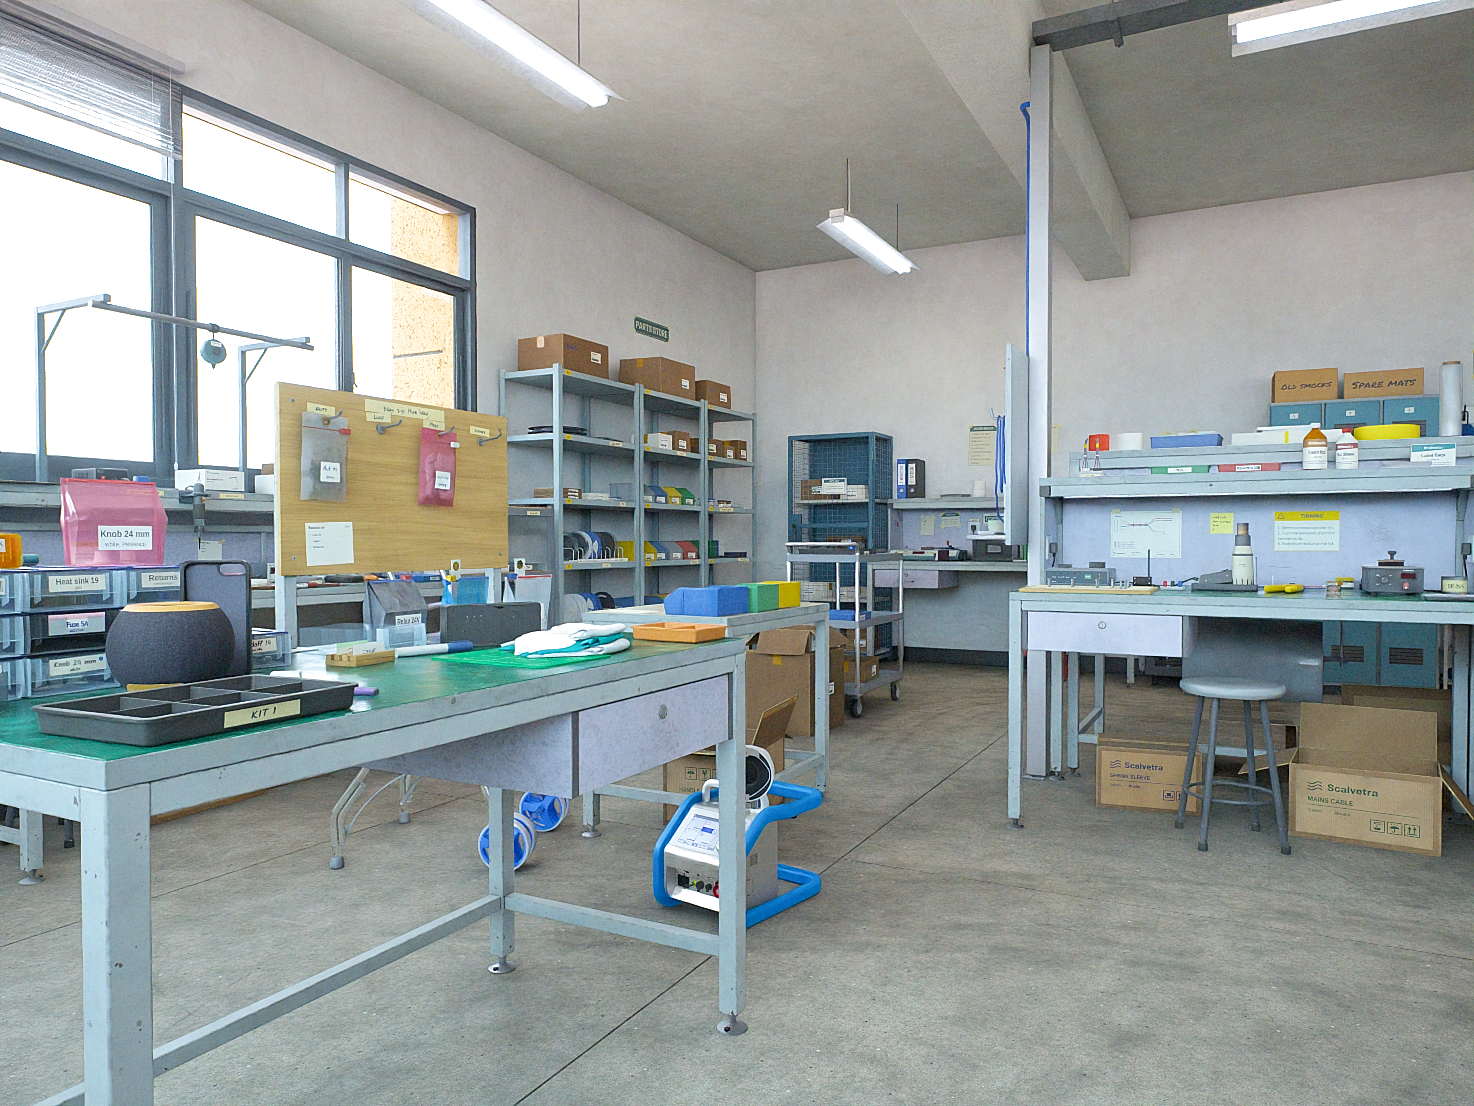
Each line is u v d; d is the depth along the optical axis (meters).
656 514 6.886
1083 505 3.843
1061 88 4.549
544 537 5.888
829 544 5.201
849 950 2.287
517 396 5.664
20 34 3.338
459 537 2.044
